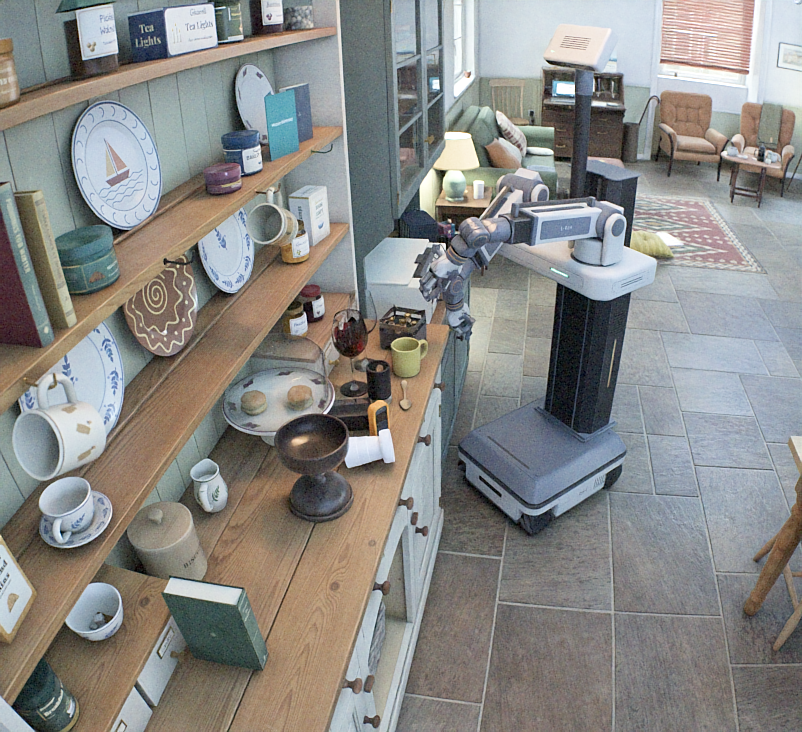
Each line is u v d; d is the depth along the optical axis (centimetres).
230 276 142.7
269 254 162.5
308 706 91.9
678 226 527.3
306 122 149.1
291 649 101.5
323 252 162.0
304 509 127.6
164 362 118.0
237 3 104.1
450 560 229.0
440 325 197.6
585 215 175.4
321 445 128.6
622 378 327.8
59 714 72.0
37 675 70.8
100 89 68.4
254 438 152.0
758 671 175.6
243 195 112.8
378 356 183.0
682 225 529.7
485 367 340.9
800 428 283.4
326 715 90.5
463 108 595.5
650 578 215.4
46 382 61.2
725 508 242.3
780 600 199.0
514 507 234.9
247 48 105.4
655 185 639.1
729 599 202.9
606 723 167.7
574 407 243.4
